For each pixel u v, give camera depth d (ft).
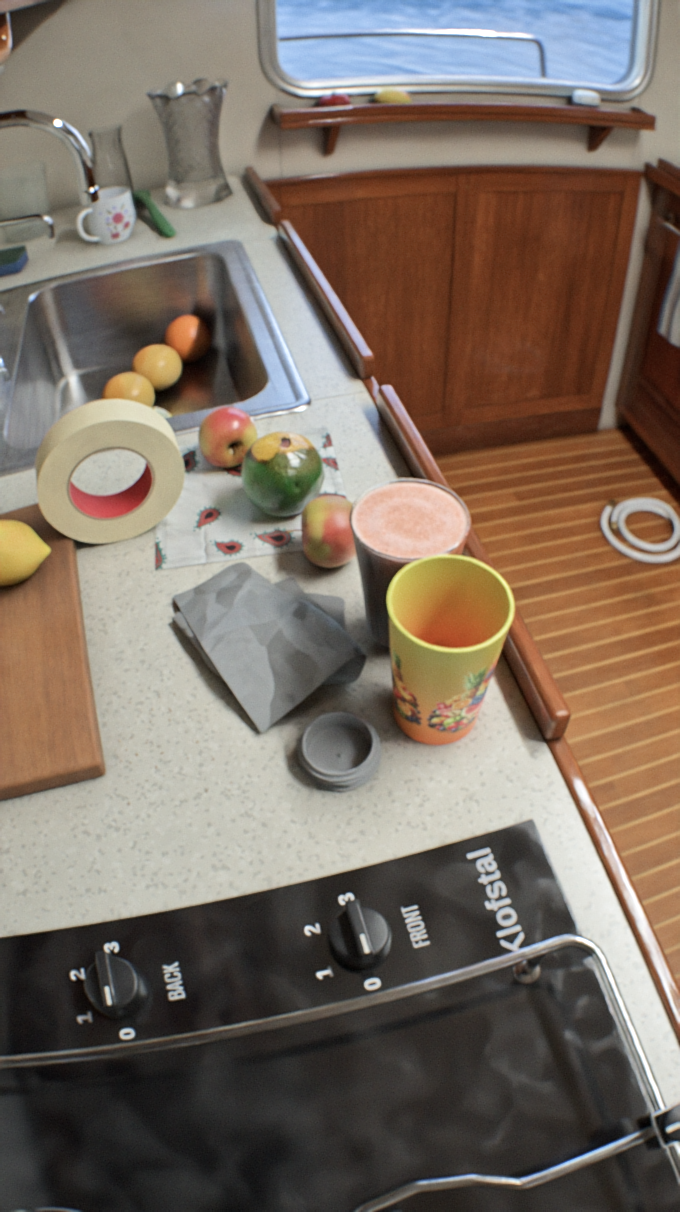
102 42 3.811
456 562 1.731
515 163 5.282
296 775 1.847
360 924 1.483
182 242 3.994
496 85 4.708
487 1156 1.234
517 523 6.740
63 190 4.564
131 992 1.409
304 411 2.809
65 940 1.539
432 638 1.917
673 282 5.585
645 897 4.514
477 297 6.160
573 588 6.237
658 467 7.289
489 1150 1.242
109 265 3.815
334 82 4.481
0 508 2.506
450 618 1.863
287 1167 1.227
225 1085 1.342
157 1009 1.447
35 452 2.695
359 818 1.771
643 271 6.252
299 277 3.594
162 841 1.730
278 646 1.966
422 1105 1.315
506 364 6.764
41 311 3.745
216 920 1.586
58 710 1.888
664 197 5.559
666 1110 1.076
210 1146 1.252
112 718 1.952
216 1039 1.253
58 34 3.659
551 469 7.234
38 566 2.157
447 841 1.728
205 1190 1.185
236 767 1.861
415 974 1.505
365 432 2.718
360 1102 1.322
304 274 3.520
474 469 7.225
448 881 1.644
